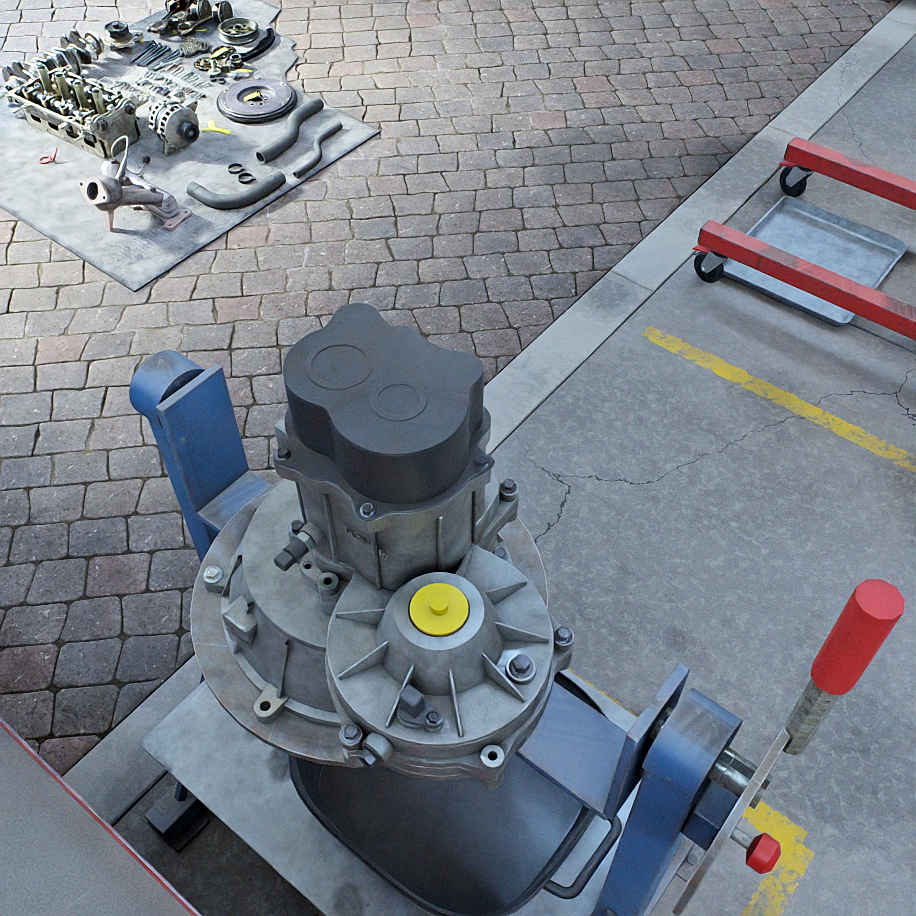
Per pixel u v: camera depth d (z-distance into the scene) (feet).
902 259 8.654
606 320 8.151
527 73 10.715
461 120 10.114
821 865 5.336
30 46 11.119
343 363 2.784
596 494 6.978
